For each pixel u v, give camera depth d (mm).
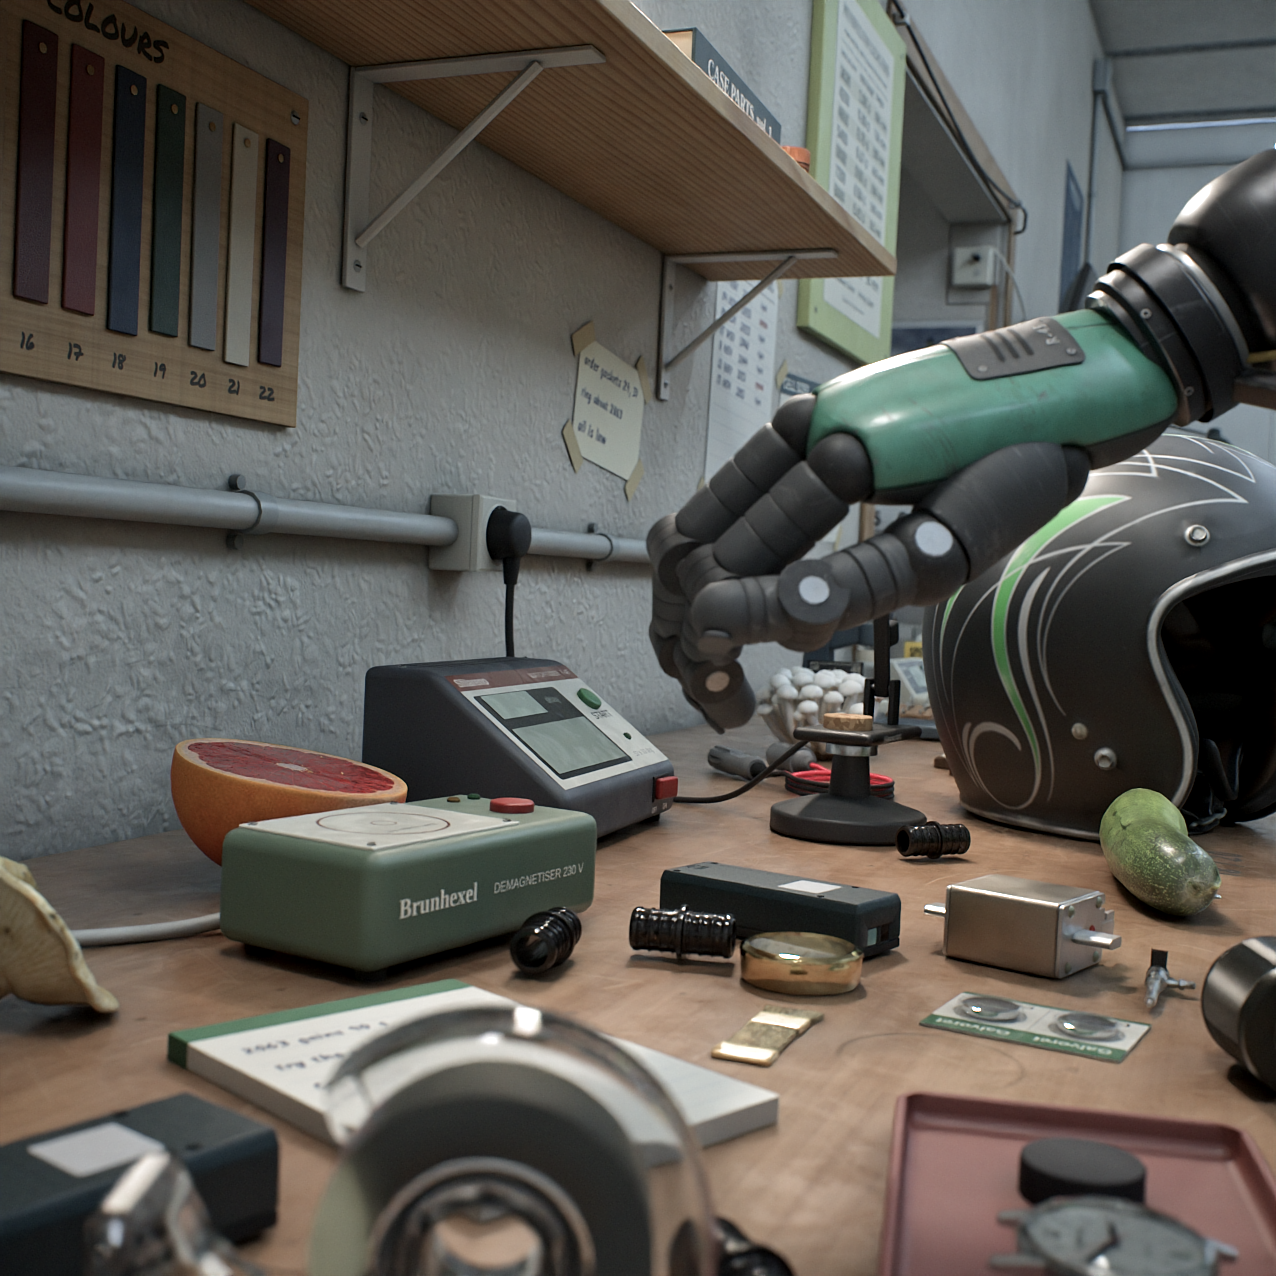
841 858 839
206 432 851
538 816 629
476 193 1119
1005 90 3139
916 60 2347
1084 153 4396
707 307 1583
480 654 1166
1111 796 919
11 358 708
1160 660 890
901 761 1345
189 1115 336
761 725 1635
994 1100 410
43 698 749
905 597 476
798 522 479
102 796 791
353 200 962
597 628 1369
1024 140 3396
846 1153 397
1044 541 936
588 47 896
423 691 806
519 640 1226
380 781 711
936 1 2496
